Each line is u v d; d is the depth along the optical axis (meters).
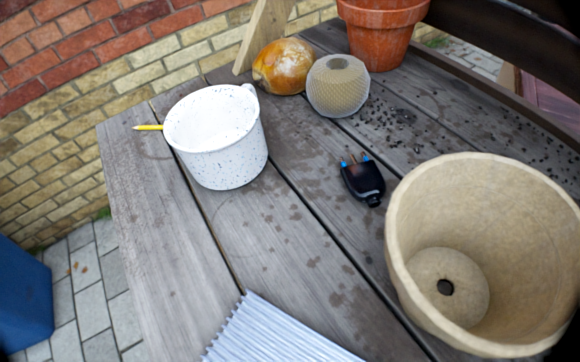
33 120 1.036
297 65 0.394
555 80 0.311
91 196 1.400
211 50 1.256
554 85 0.316
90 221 1.490
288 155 0.354
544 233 0.172
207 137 0.375
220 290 0.263
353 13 0.359
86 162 1.276
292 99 0.421
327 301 0.243
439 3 0.406
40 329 1.048
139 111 0.464
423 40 1.973
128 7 0.974
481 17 0.361
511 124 0.330
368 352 0.214
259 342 0.218
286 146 0.364
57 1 0.839
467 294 0.220
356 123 0.367
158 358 0.231
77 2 0.876
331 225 0.287
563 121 0.452
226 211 0.317
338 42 0.504
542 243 0.173
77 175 1.288
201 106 0.342
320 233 0.284
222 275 0.272
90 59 1.016
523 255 0.189
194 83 0.490
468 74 0.427
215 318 0.247
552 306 0.142
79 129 1.161
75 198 1.360
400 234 0.194
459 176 0.199
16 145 1.049
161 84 1.233
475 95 0.372
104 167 0.392
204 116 0.353
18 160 1.089
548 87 0.510
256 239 0.290
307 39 0.532
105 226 1.451
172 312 0.256
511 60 0.354
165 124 0.303
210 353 0.227
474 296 0.218
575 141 0.320
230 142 0.271
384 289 0.242
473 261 0.235
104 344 1.075
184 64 1.233
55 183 1.249
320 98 0.351
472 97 0.370
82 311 1.174
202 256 0.287
